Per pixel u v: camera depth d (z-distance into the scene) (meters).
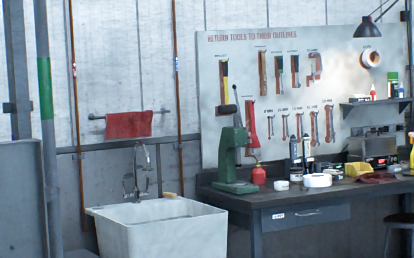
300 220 5.006
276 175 5.600
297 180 5.326
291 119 5.604
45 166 1.948
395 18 5.939
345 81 5.762
